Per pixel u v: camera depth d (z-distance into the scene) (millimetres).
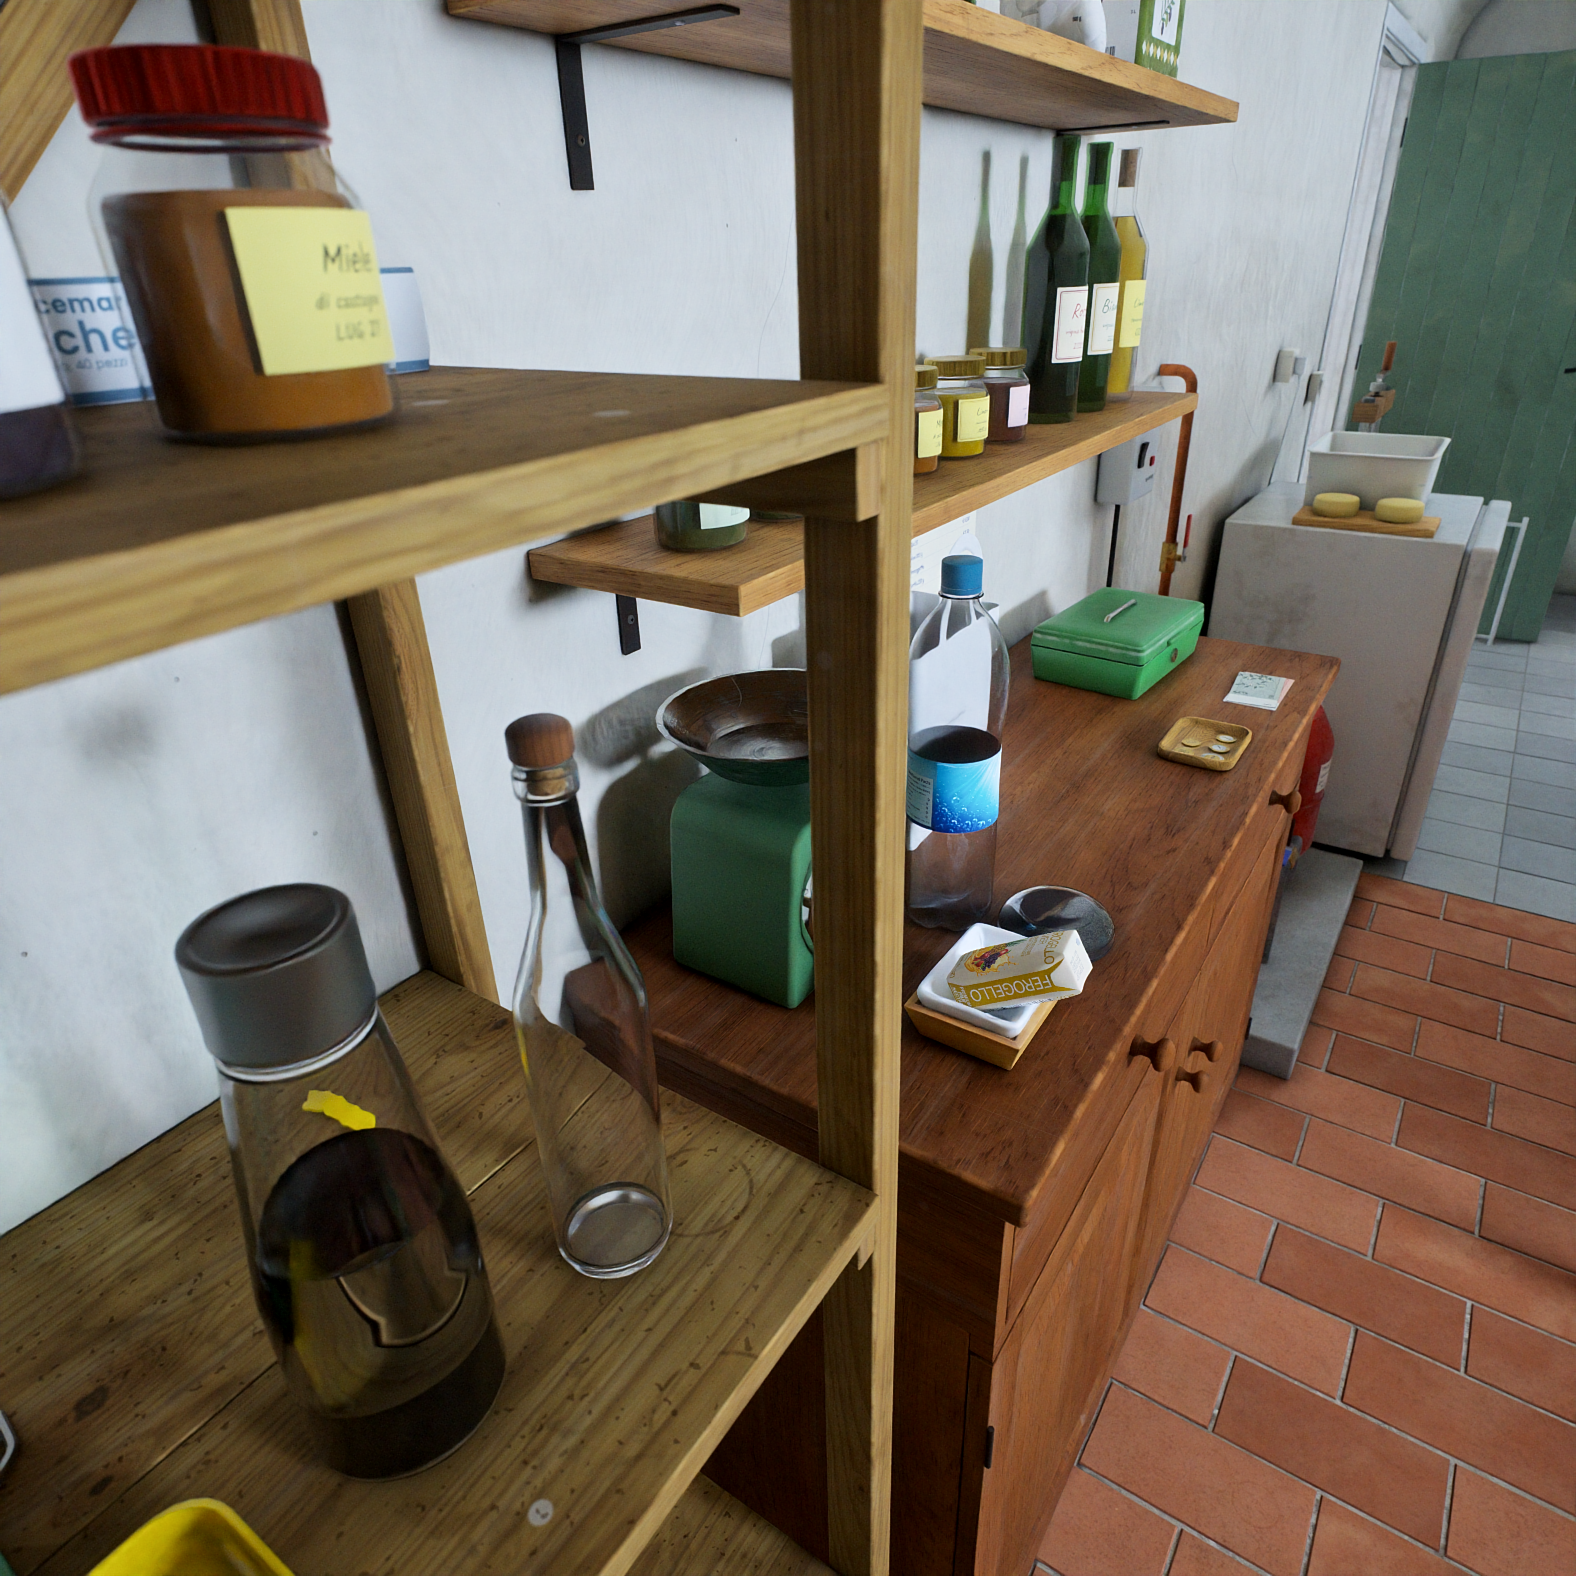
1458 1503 1339
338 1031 372
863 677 454
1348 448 2768
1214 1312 1588
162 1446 473
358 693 689
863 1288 636
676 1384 492
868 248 377
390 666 659
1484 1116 1923
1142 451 1763
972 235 1236
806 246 390
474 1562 427
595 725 890
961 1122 748
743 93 860
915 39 359
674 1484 456
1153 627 1452
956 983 800
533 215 716
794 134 376
